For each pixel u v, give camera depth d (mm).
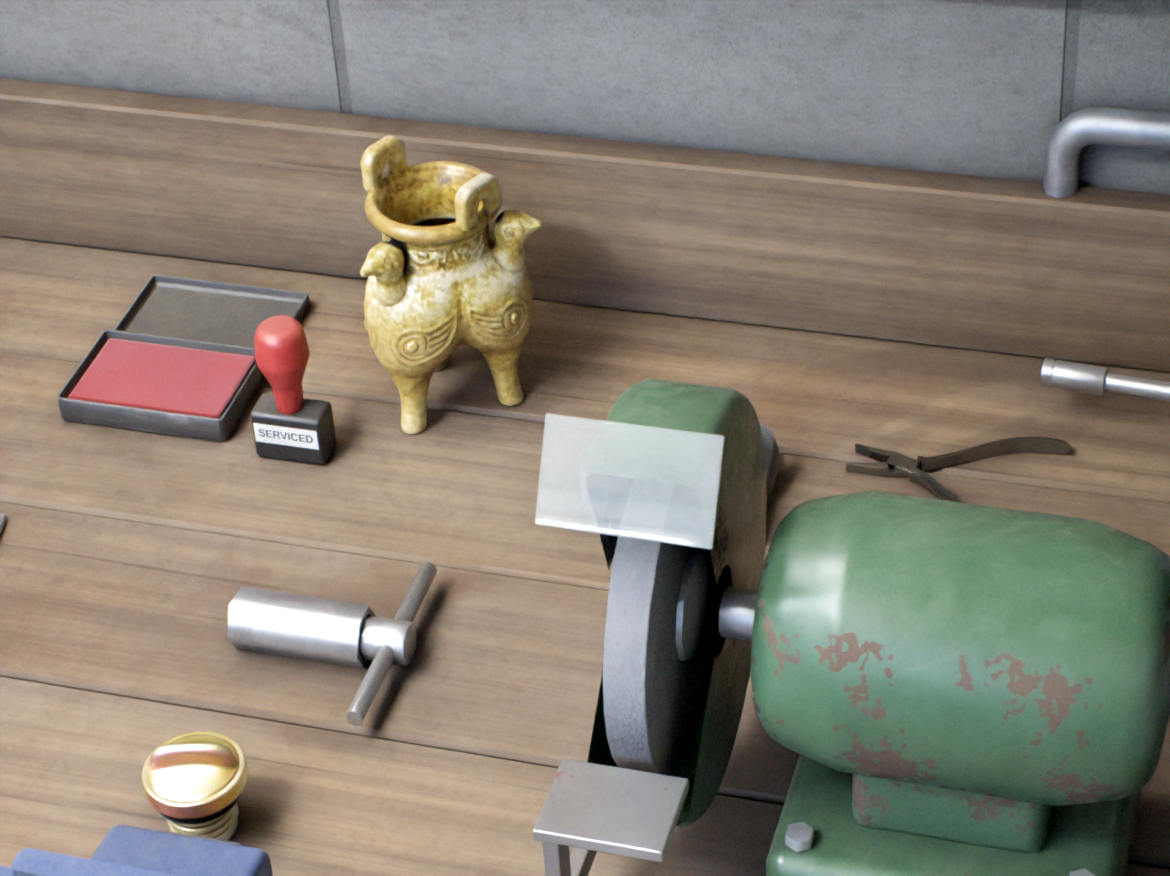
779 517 1486
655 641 1170
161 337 1633
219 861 1208
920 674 1138
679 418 1169
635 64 1574
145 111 1668
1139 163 1515
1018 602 1129
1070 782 1146
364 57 1627
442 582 1464
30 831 1339
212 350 1627
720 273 1610
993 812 1191
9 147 1715
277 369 1511
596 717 1230
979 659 1130
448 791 1340
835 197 1555
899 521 1162
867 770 1184
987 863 1198
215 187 1685
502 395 1578
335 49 1630
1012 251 1542
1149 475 1491
